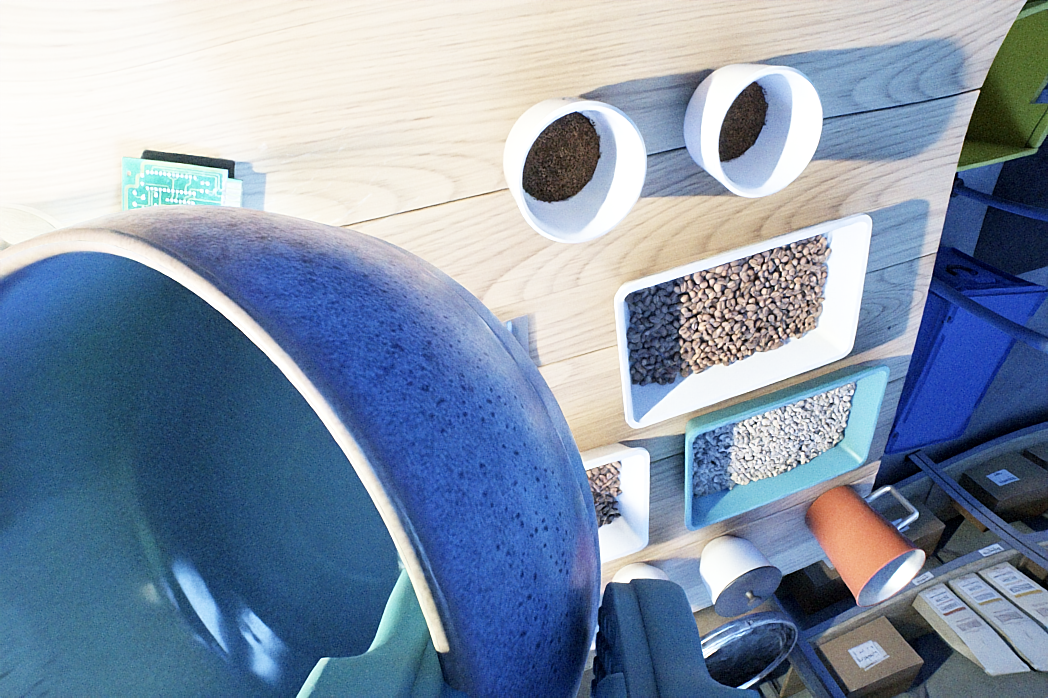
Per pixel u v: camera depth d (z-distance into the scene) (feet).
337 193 1.262
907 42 1.441
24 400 0.365
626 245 1.528
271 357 0.201
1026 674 7.121
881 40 1.418
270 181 1.211
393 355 0.222
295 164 1.208
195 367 0.437
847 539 2.219
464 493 0.211
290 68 1.113
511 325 1.525
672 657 0.209
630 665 0.206
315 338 0.208
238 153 1.166
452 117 1.246
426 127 1.242
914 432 6.031
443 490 0.205
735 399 1.952
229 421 0.453
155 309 0.398
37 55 0.989
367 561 0.441
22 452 0.378
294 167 1.211
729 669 5.172
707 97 1.235
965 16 1.450
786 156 1.332
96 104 1.041
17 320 0.320
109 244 0.227
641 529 2.000
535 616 0.224
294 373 0.198
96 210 1.135
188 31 1.026
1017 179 5.949
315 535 0.456
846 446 2.203
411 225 1.342
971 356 5.655
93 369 0.397
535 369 0.320
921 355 5.518
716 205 1.541
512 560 0.219
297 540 0.461
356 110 1.188
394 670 0.193
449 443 0.216
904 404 5.810
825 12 1.341
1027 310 5.535
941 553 8.399
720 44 1.319
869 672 6.076
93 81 1.022
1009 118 4.322
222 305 0.206
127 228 0.231
